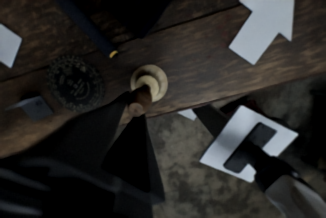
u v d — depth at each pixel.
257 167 0.306
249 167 0.394
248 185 1.588
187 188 1.599
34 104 0.252
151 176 0.070
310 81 1.141
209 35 0.214
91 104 0.252
